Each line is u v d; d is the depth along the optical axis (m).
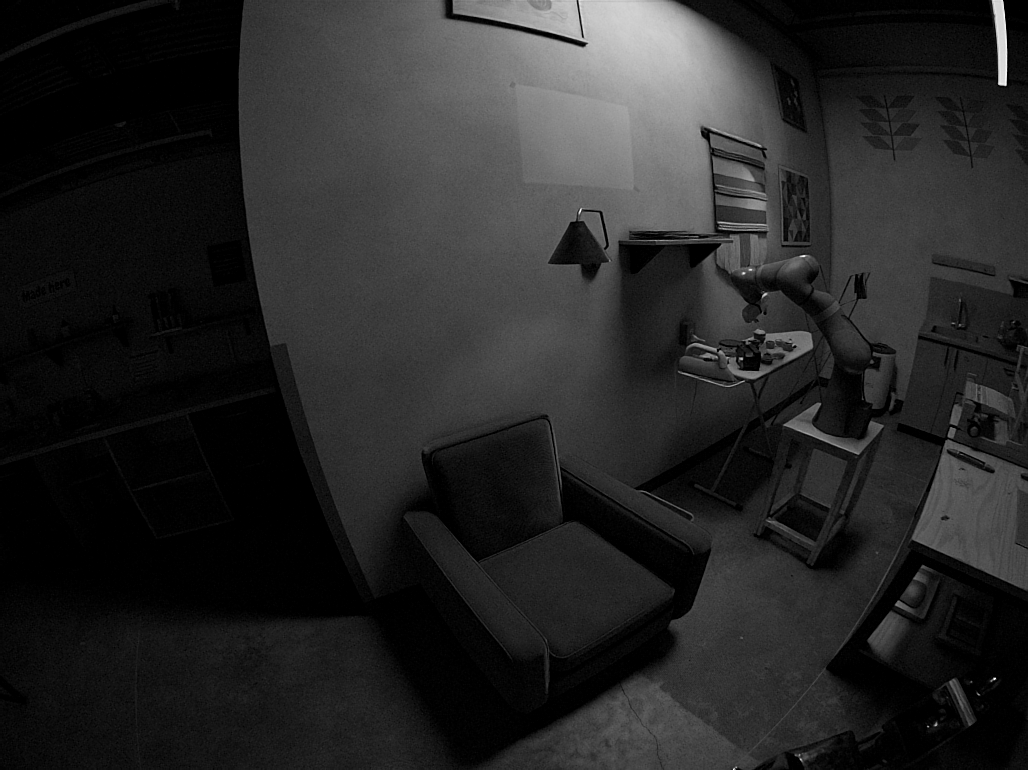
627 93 1.510
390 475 1.472
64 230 1.598
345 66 0.991
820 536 1.454
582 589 1.220
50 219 1.513
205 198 2.063
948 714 0.307
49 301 1.656
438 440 1.444
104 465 1.744
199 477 2.472
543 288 1.575
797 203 2.467
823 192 2.721
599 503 1.487
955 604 0.790
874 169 2.347
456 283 1.399
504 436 1.497
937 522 0.749
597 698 1.136
